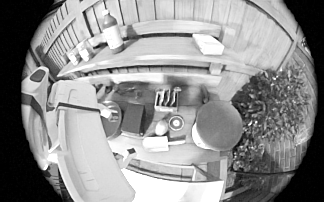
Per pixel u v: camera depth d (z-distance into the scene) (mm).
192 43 375
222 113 317
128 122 384
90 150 62
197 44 338
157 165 998
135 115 407
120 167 80
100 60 344
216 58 303
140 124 393
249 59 482
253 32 311
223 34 327
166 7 316
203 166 952
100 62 340
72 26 273
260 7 136
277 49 293
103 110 138
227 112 317
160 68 681
